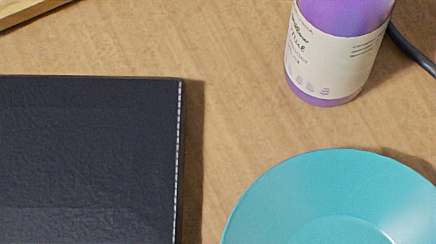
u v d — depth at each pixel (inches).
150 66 16.84
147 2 17.50
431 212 14.78
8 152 15.25
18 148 15.28
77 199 14.86
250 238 14.65
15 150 15.26
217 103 16.48
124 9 17.42
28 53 16.96
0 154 15.23
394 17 17.34
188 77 16.73
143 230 14.63
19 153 15.24
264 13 17.39
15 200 14.85
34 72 16.77
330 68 14.80
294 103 16.48
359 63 14.76
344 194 15.20
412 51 16.74
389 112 16.40
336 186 15.18
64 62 16.87
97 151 15.26
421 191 14.87
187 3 17.49
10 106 15.65
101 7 17.44
